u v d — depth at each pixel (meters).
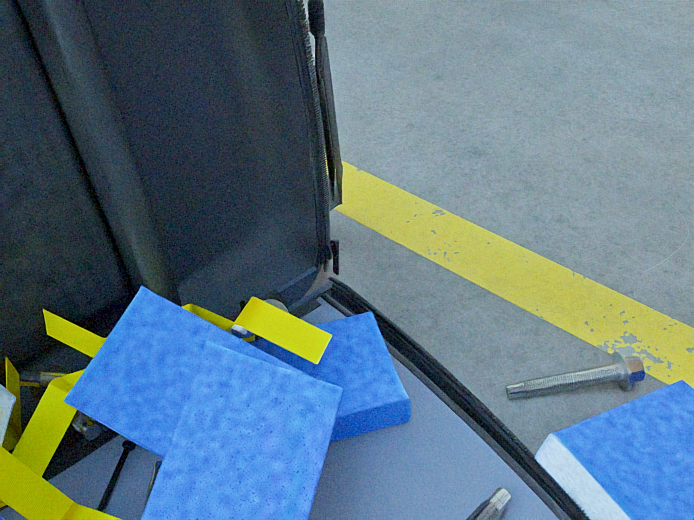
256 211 0.533
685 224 0.581
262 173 0.508
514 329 0.506
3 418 0.380
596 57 0.774
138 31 0.384
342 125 0.695
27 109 0.360
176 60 0.410
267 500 0.320
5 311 0.425
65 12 0.307
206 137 0.459
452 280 0.542
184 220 0.490
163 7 0.386
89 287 0.458
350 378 0.405
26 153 0.374
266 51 0.420
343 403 0.392
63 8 0.305
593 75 0.748
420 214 0.597
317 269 0.515
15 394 0.432
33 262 0.418
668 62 0.762
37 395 0.452
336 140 0.493
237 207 0.518
